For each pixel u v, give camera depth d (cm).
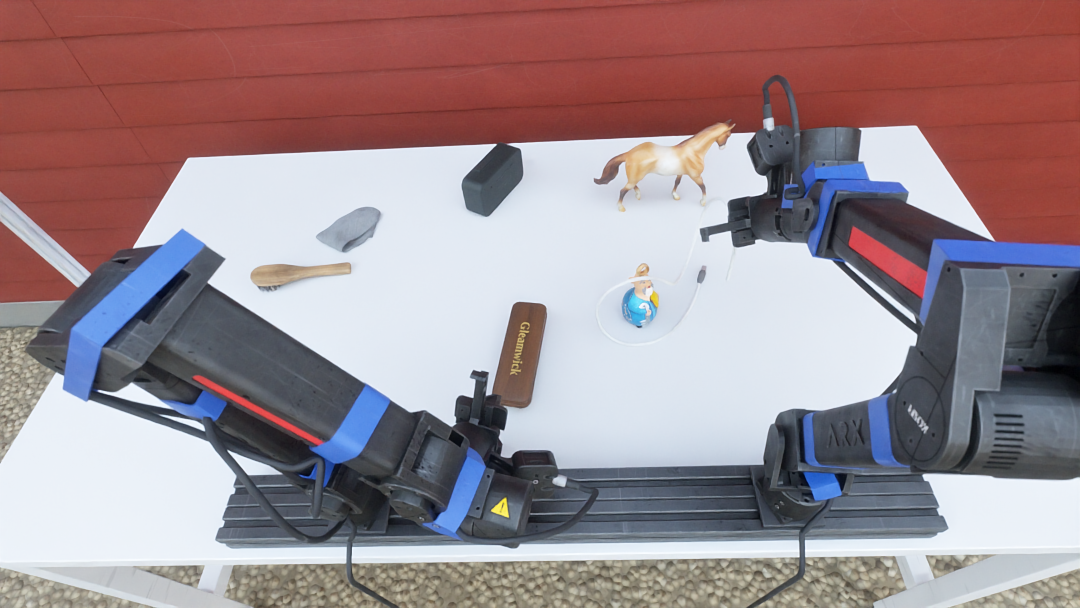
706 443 72.5
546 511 64.3
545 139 128.4
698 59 113.7
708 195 101.0
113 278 36.6
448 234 98.4
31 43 110.2
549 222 98.9
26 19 105.9
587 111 123.2
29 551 68.6
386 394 79.4
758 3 104.8
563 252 94.3
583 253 93.9
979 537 63.9
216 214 104.9
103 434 77.9
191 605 106.0
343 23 107.4
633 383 78.4
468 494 48.6
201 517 70.0
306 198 106.3
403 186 107.0
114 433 77.9
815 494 56.5
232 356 35.4
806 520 61.6
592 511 64.0
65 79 115.6
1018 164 135.7
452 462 46.0
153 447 76.2
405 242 97.7
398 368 81.9
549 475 57.2
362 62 113.1
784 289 87.1
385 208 103.4
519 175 104.4
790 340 81.3
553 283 90.3
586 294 88.5
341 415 40.1
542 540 64.7
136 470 74.3
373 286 91.9
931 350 30.3
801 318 83.6
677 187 102.7
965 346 28.0
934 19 106.9
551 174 106.8
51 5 104.0
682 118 124.5
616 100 120.3
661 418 74.9
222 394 37.5
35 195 141.2
